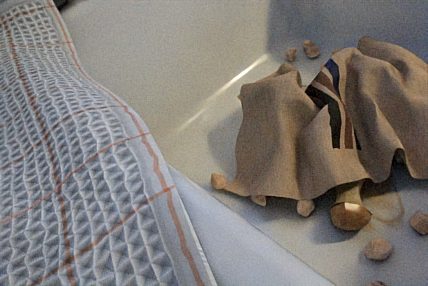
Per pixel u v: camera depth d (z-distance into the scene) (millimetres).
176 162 463
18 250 156
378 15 534
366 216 322
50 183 182
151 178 157
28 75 270
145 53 459
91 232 150
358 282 301
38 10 368
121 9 424
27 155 208
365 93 386
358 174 341
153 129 491
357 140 383
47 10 371
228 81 556
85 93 240
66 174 180
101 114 210
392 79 378
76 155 185
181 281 122
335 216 324
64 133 202
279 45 613
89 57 413
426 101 356
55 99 231
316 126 360
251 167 409
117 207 153
